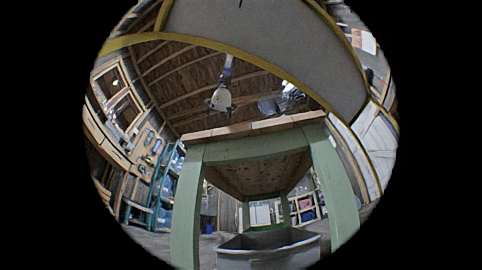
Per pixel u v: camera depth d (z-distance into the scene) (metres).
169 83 1.897
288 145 0.335
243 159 0.347
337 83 0.299
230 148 0.380
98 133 0.348
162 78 1.780
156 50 1.362
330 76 0.285
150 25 0.942
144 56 1.253
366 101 0.330
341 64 0.245
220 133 0.401
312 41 0.216
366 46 0.399
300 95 0.760
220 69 1.985
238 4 0.160
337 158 0.241
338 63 0.245
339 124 1.546
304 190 2.233
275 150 0.334
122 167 0.627
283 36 0.220
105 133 0.436
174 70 1.652
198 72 1.924
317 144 0.303
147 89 1.633
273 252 0.145
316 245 0.115
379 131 0.564
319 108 2.122
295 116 0.381
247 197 1.122
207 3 0.150
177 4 0.131
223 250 0.165
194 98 2.260
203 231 1.565
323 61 0.253
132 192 0.867
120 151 0.599
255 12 0.177
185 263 0.077
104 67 0.497
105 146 0.418
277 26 0.201
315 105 2.394
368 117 0.772
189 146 0.425
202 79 2.036
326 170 0.231
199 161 0.360
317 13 0.142
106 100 0.653
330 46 0.212
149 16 0.802
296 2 0.137
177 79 1.897
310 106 2.678
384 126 0.465
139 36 0.108
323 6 0.644
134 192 0.889
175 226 0.181
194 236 0.167
